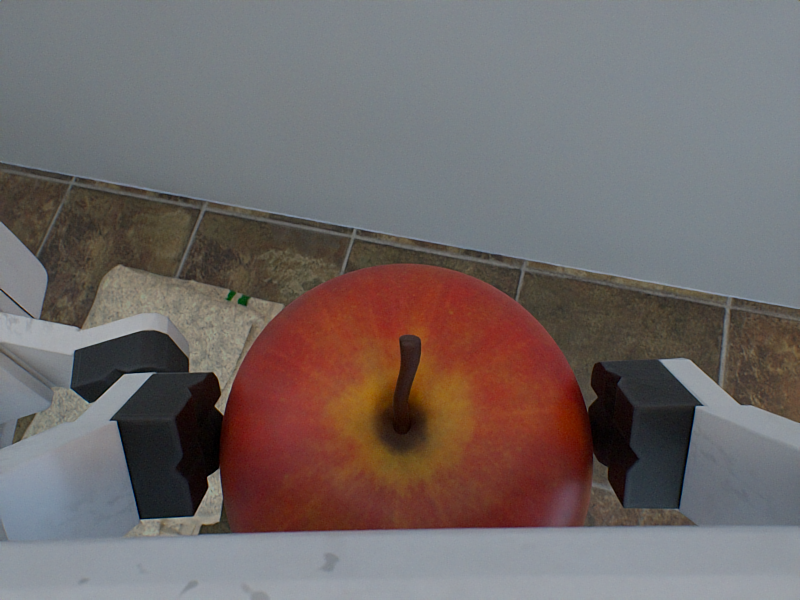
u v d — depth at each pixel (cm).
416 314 8.5
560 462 7.8
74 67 36.6
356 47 27.1
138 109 39.9
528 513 7.4
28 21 32.9
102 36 32.2
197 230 54.0
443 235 47.3
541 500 7.5
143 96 37.8
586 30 22.5
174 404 8.1
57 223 57.0
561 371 8.6
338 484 7.4
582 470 8.2
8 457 6.9
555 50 23.9
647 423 7.7
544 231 41.3
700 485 7.7
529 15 22.5
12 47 36.3
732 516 7.4
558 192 35.3
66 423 7.7
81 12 30.6
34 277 15.6
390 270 9.4
